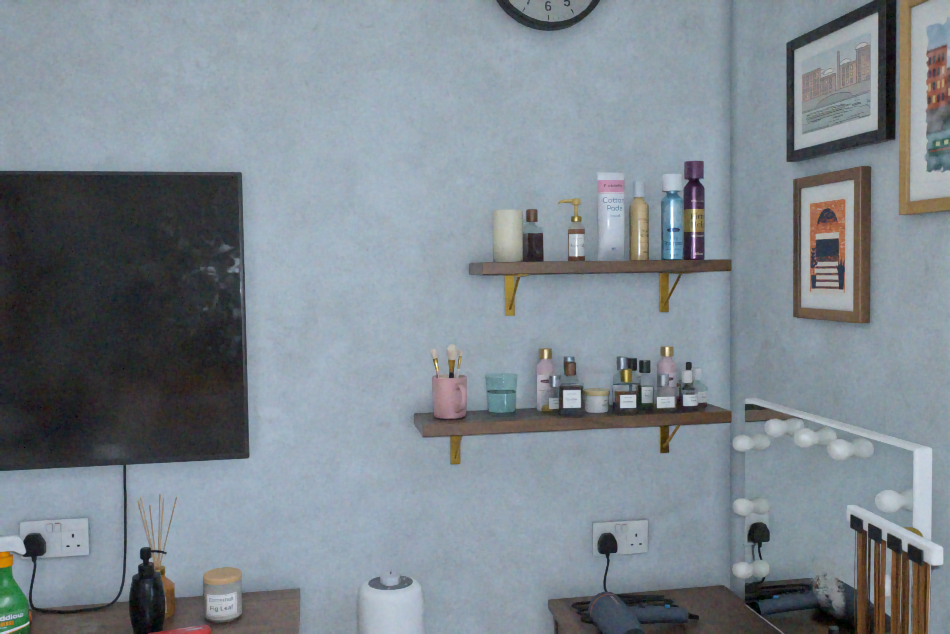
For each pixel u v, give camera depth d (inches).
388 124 82.34
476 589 85.94
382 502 83.89
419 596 75.41
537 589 87.05
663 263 80.76
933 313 60.08
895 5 63.03
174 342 77.69
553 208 85.55
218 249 77.99
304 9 80.50
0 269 74.88
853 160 68.53
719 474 89.96
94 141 77.81
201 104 79.28
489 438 85.47
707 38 87.56
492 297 84.88
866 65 65.60
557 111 85.18
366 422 83.26
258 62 79.99
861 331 68.02
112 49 77.73
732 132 87.98
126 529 79.24
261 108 80.23
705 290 88.76
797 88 74.93
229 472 81.21
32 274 75.35
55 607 77.99
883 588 51.67
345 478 83.15
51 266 75.59
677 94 87.27
